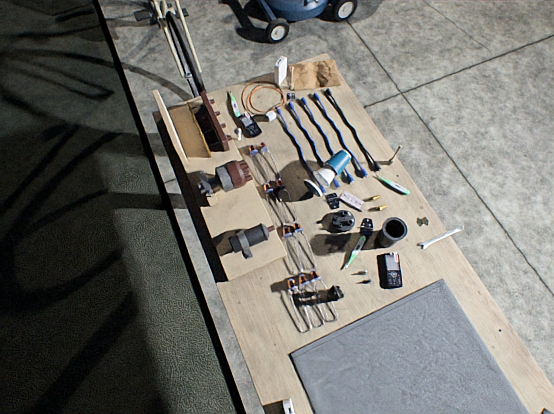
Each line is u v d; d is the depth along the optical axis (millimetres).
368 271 1095
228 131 1285
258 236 1065
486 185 2108
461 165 2164
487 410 938
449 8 2725
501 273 1894
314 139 1292
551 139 2238
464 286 1075
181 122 1301
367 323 1028
